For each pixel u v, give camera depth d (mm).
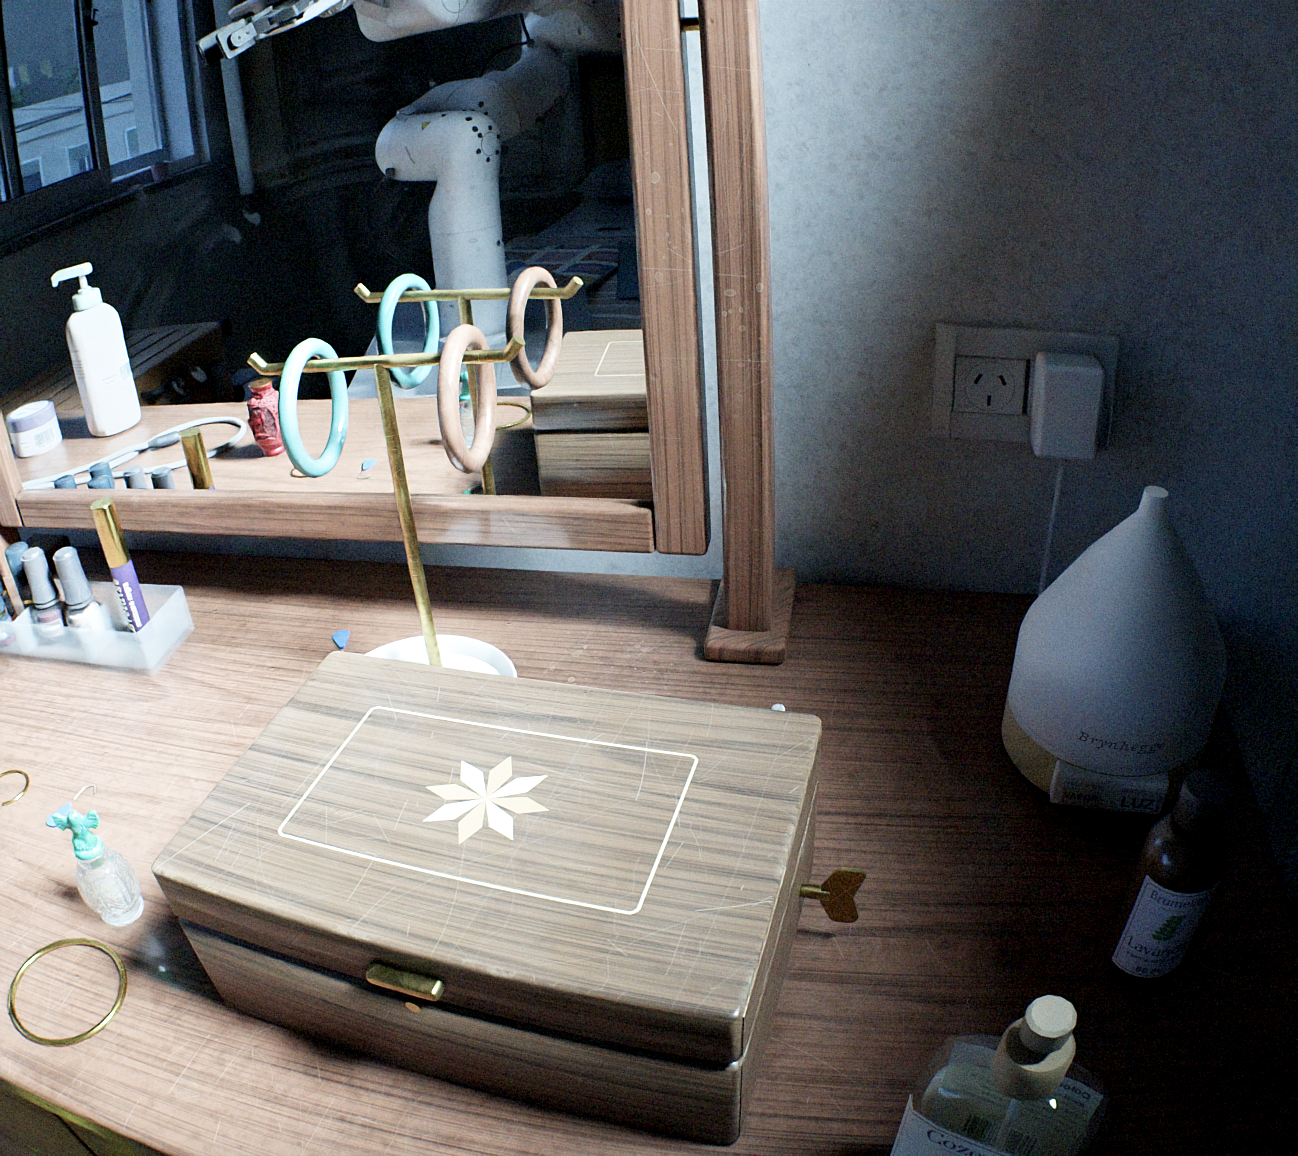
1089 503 626
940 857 458
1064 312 567
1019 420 601
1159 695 428
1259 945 376
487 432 540
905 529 665
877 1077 357
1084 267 550
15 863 473
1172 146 497
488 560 745
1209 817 327
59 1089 348
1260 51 448
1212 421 576
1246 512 600
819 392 629
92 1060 365
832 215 570
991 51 497
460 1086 366
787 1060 369
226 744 564
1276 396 555
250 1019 394
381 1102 358
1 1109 448
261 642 658
